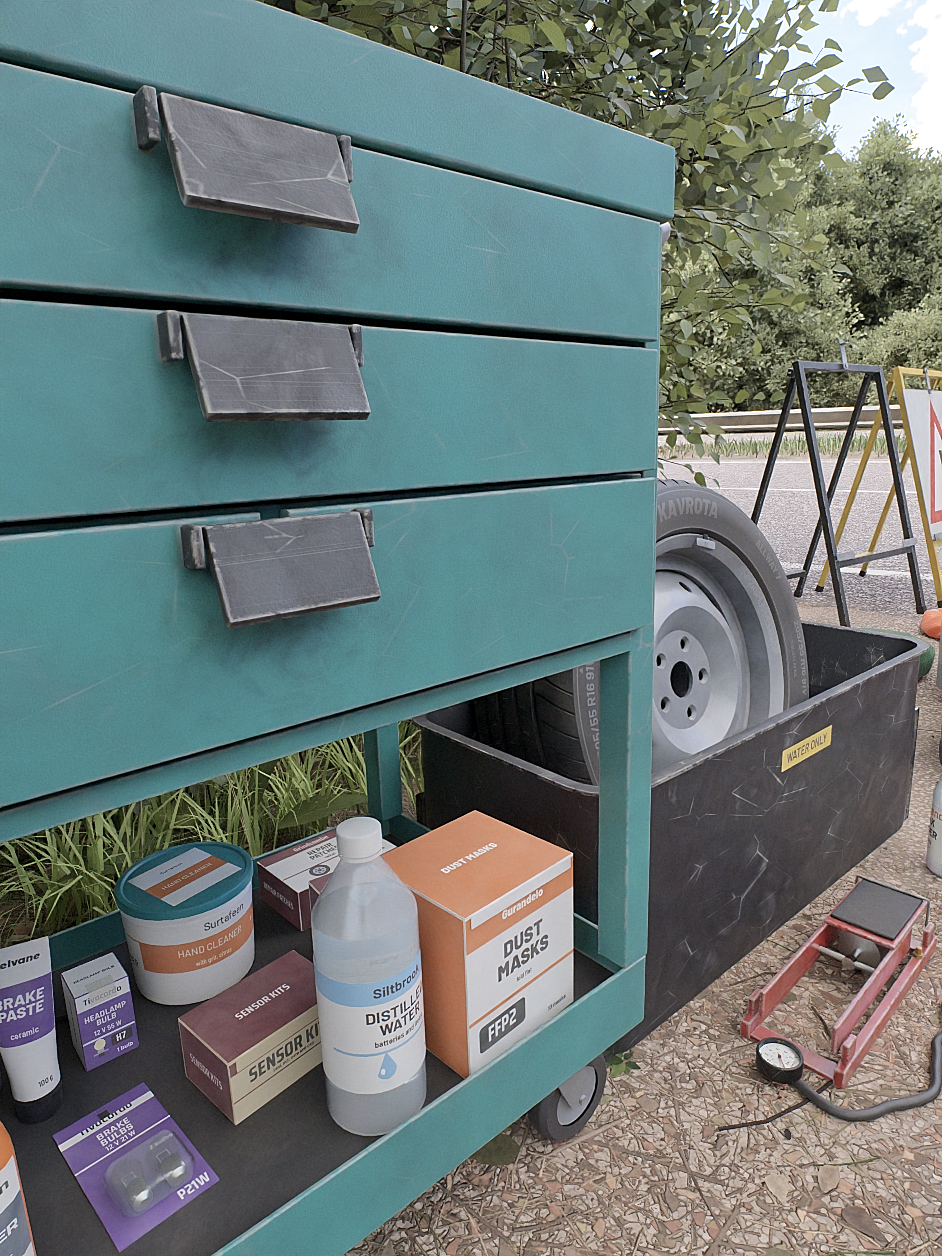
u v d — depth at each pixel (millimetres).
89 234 347
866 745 1236
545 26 1713
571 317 549
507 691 1049
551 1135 776
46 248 337
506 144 489
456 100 461
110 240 353
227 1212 559
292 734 469
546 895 705
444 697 543
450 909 644
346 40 411
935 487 3137
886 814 1339
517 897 672
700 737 1205
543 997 724
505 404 521
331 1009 596
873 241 34205
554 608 582
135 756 396
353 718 496
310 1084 671
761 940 1096
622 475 636
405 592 491
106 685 381
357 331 424
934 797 1245
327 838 989
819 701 1077
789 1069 845
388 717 514
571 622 597
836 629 1471
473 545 521
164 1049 715
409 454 477
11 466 341
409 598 493
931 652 2218
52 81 329
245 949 805
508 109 486
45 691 364
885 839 1354
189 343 365
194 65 365
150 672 394
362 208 432
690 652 1226
